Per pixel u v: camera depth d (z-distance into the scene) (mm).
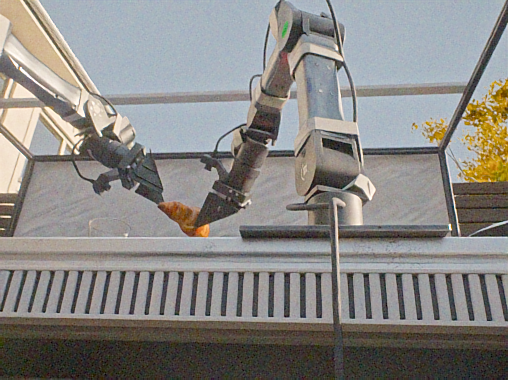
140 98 1375
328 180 529
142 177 958
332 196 495
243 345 626
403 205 1478
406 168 1539
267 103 868
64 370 1077
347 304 353
